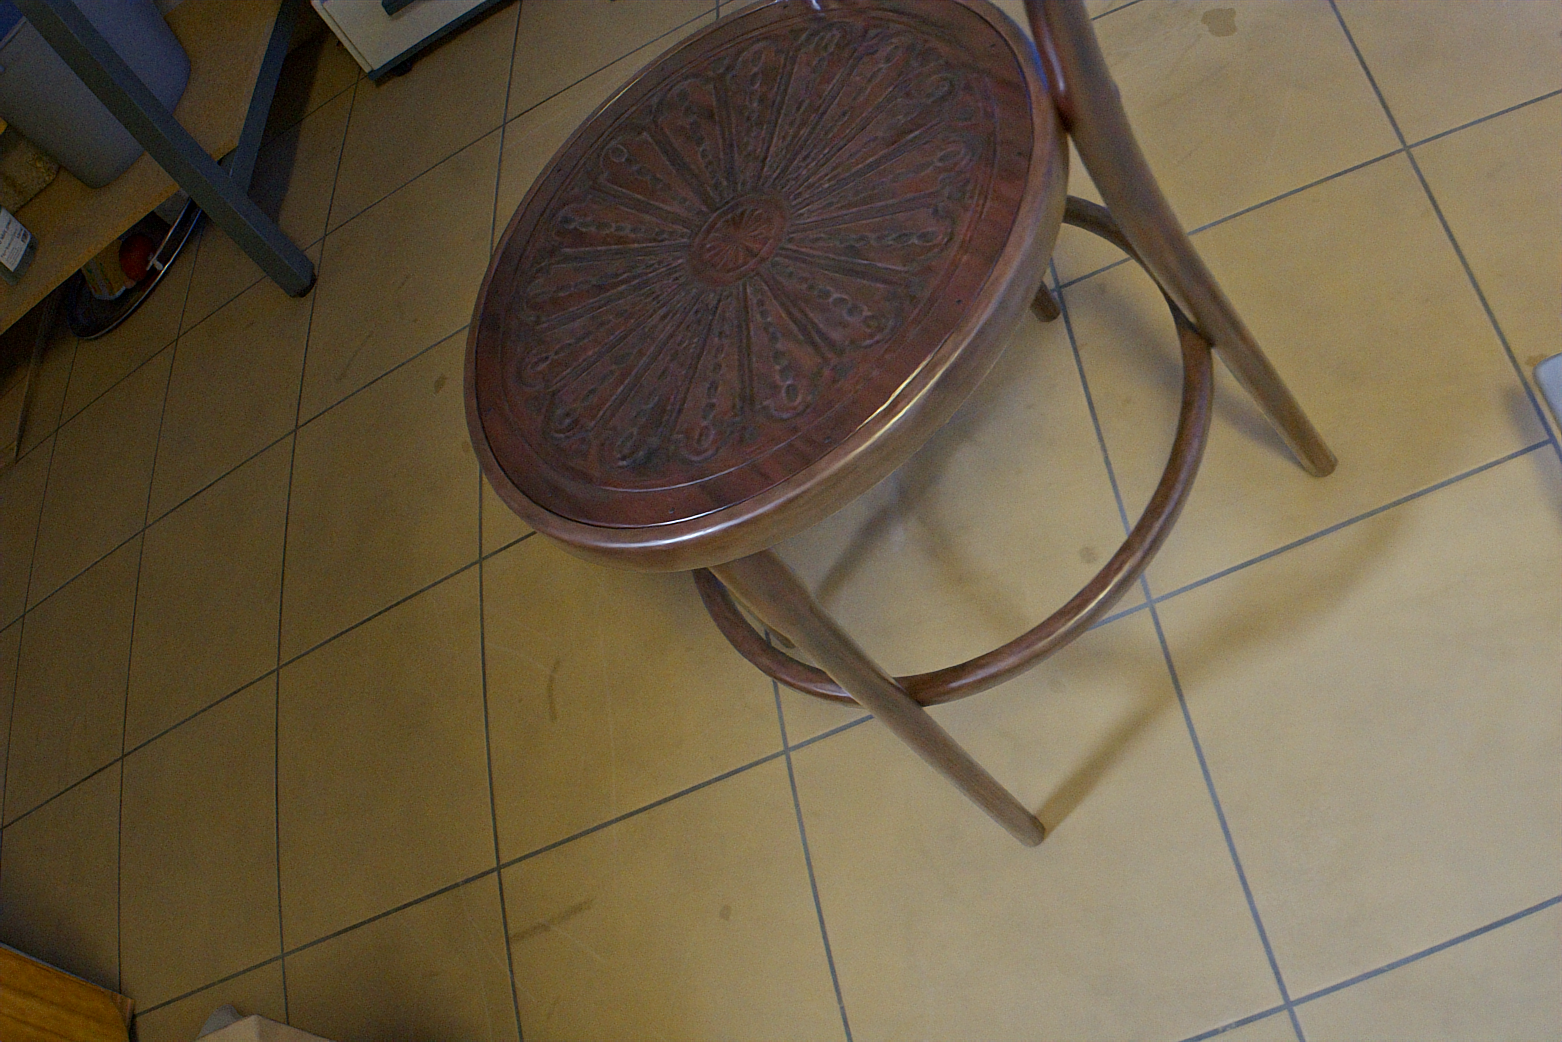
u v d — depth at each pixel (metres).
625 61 1.594
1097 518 1.195
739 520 0.677
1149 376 1.256
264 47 1.473
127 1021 1.027
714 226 0.794
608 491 0.696
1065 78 0.765
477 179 1.540
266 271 1.440
